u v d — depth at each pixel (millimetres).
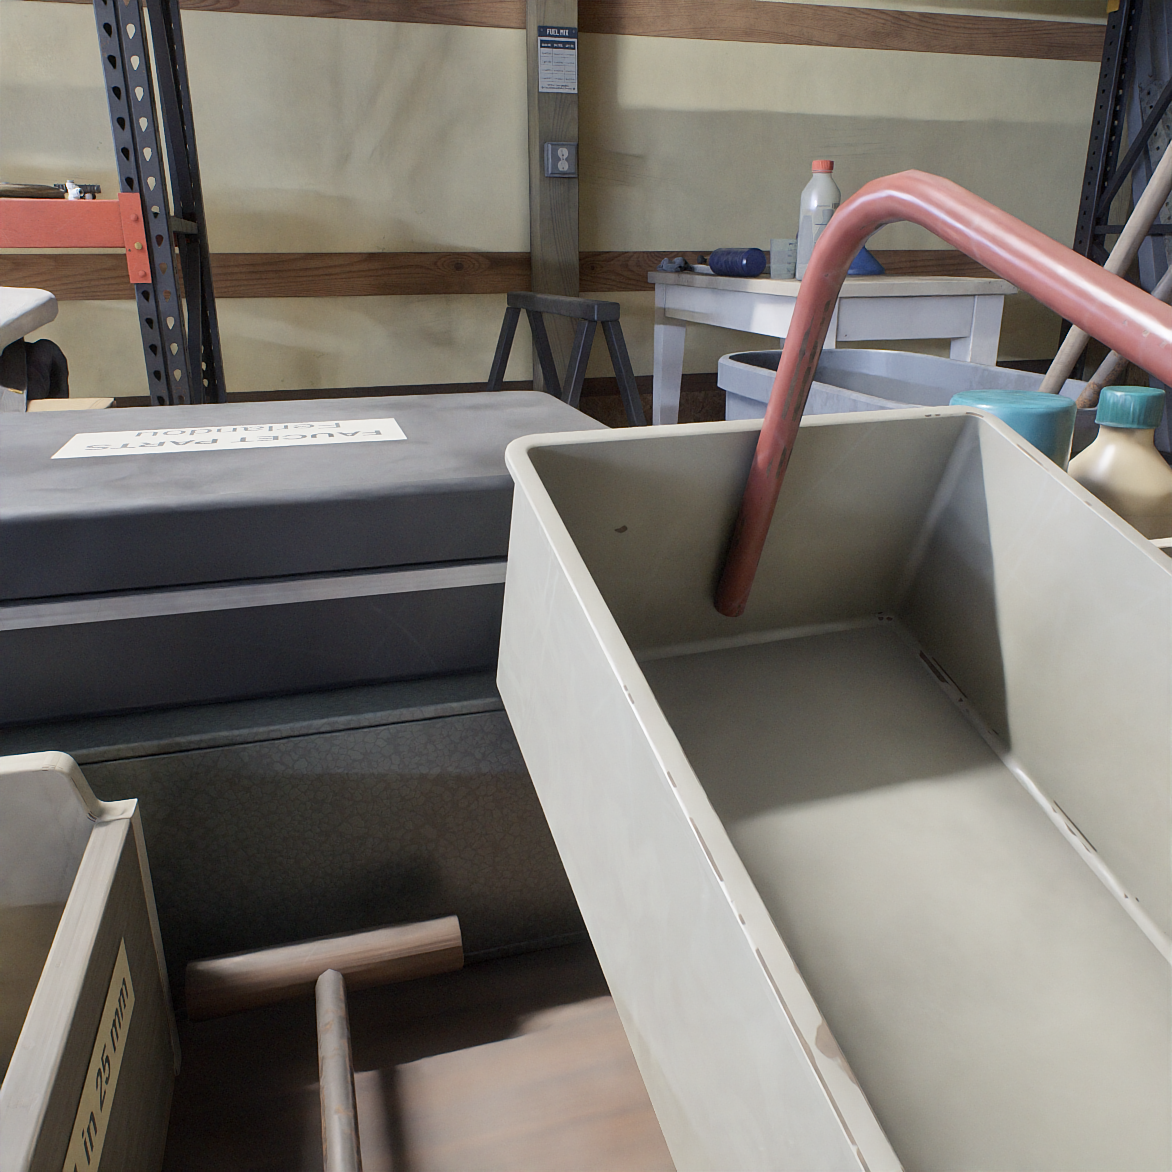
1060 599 353
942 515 406
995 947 319
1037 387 1132
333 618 379
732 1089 215
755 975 198
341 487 369
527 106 3328
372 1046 380
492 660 404
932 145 3780
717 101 3499
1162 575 312
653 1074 263
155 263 1886
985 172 3877
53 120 2964
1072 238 4081
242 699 381
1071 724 354
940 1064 286
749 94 3523
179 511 351
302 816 378
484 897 414
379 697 387
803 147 3640
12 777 314
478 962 424
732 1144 219
